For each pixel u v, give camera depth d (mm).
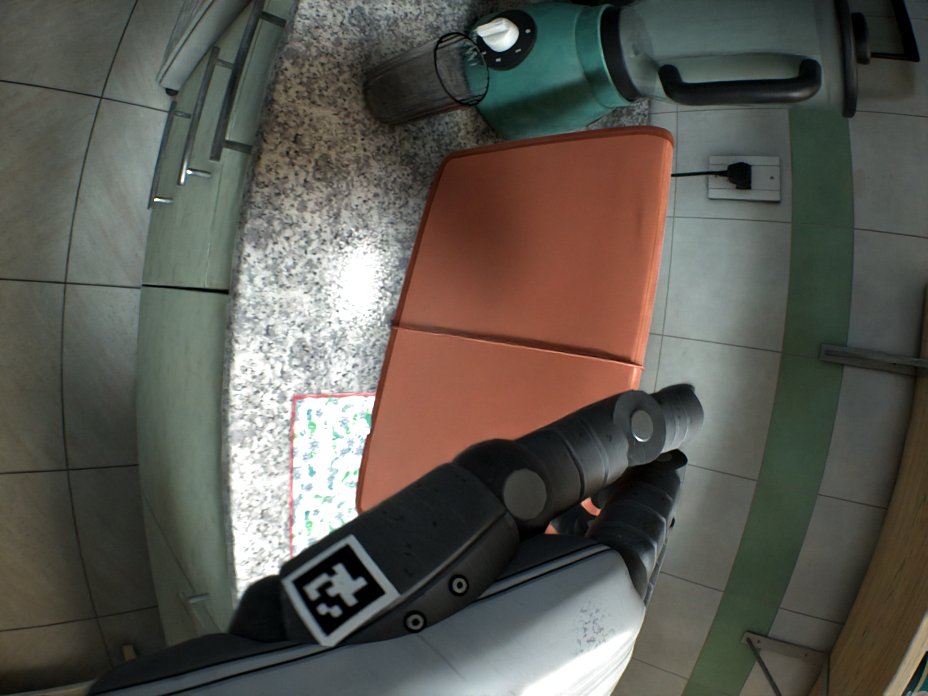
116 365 884
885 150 460
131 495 932
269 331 340
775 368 595
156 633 972
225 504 338
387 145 397
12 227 629
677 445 150
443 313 399
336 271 380
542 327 334
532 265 351
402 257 435
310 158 340
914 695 229
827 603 506
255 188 310
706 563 646
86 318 811
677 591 673
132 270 886
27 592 678
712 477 652
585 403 302
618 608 96
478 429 351
